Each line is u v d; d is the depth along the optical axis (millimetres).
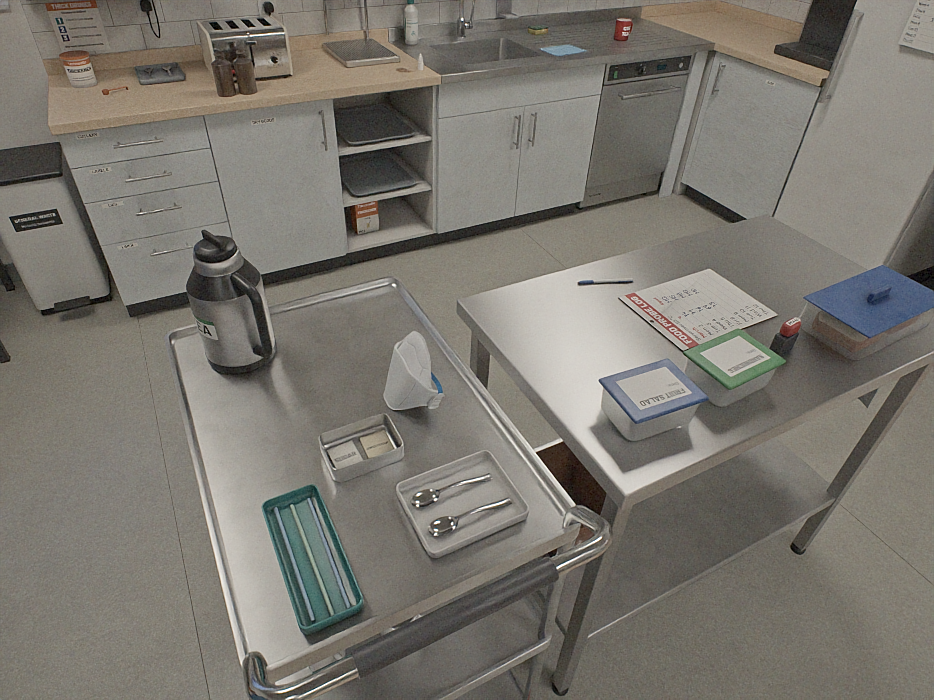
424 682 1076
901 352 1286
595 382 1186
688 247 1594
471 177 3089
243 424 1048
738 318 1354
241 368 1132
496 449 1023
